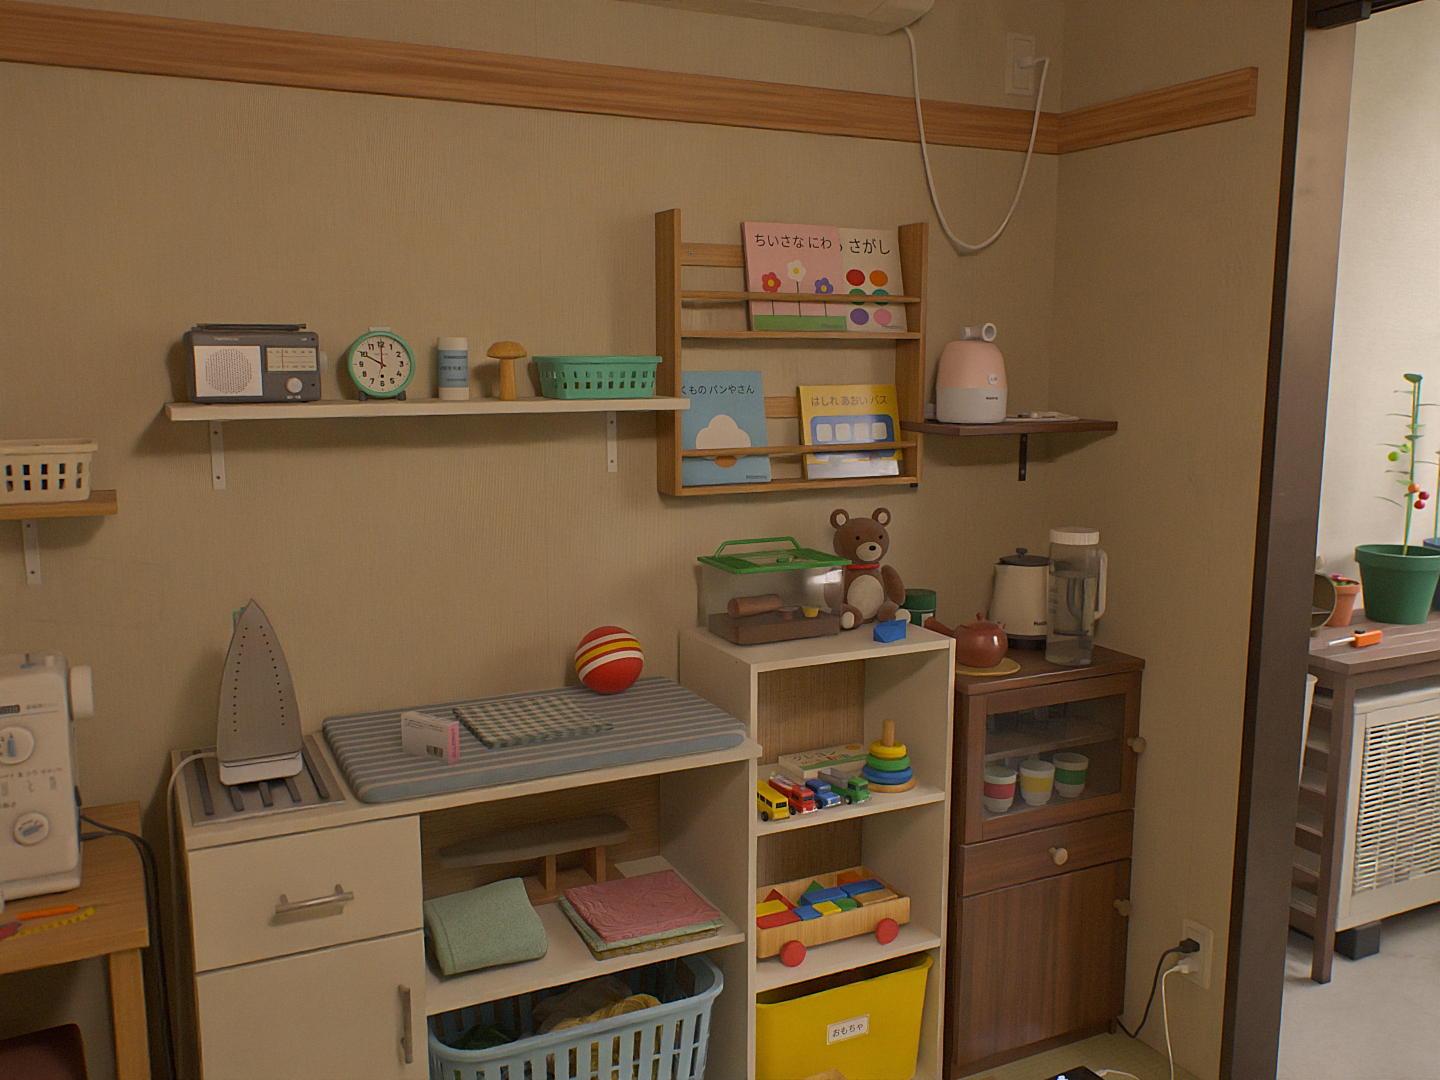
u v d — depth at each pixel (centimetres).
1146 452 240.6
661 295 219.2
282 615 201.0
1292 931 299.6
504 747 187.5
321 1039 171.5
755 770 199.0
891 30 230.6
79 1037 174.6
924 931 234.7
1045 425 237.4
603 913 204.8
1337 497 310.1
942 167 245.0
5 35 171.8
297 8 189.5
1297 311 211.2
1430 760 288.8
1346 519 312.8
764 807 214.2
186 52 181.9
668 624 232.2
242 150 188.9
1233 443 221.7
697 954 215.0
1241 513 221.1
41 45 173.9
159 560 191.7
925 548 256.0
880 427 242.9
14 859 157.2
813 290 230.2
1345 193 296.4
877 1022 229.0
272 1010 167.9
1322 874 272.2
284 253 193.5
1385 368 311.4
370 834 170.6
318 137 193.4
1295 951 289.6
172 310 187.7
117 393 185.9
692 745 191.6
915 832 237.2
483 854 209.3
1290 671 223.1
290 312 195.1
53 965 193.0
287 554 200.0
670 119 217.1
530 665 221.1
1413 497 323.2
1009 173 252.4
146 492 189.5
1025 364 260.9
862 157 236.7
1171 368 233.5
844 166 235.3
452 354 197.9
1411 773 303.2
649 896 211.1
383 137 197.7
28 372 180.4
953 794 229.5
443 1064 188.2
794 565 217.2
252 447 195.4
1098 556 254.3
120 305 184.5
